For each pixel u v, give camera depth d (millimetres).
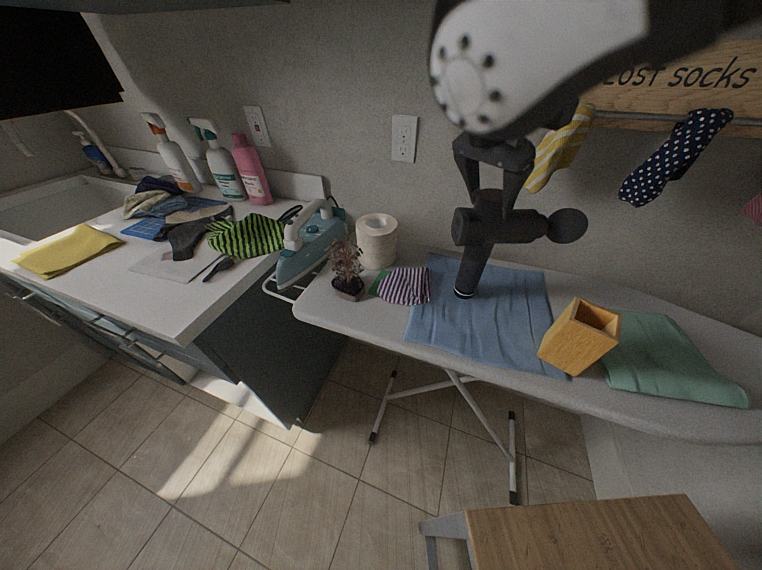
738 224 543
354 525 926
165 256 660
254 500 979
